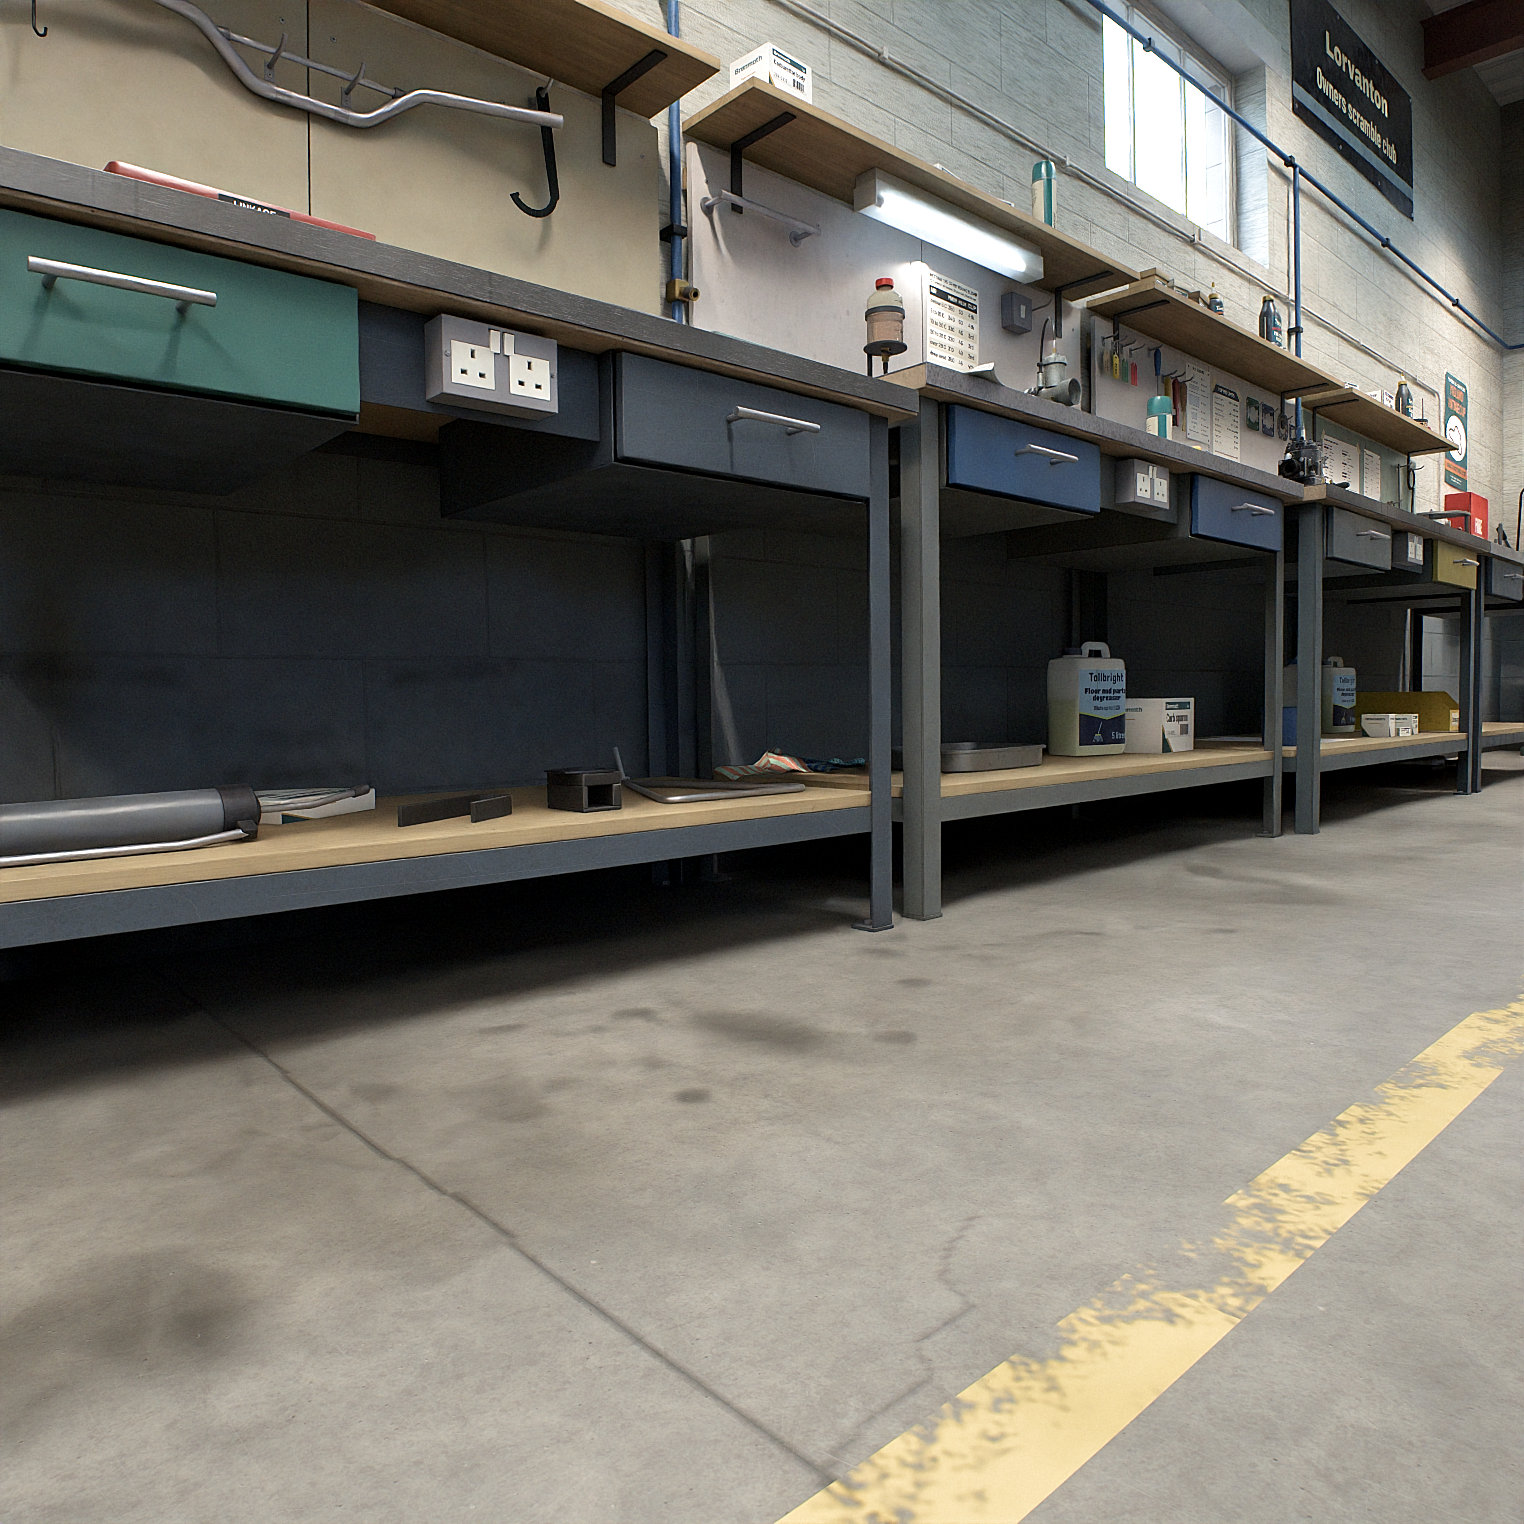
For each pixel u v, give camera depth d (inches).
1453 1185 30.58
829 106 95.46
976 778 77.11
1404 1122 35.28
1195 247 142.56
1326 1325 23.92
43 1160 33.66
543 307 47.85
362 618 68.90
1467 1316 23.99
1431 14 209.96
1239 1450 19.94
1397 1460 19.44
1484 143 236.40
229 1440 20.58
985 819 114.50
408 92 66.49
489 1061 43.30
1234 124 160.28
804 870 90.93
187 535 61.71
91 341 36.67
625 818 54.14
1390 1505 18.32
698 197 84.17
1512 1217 28.52
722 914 72.73
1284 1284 25.71
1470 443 231.44
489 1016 49.59
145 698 60.54
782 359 57.69
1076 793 81.75
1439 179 213.92
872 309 89.88
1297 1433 20.34
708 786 71.28
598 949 62.89
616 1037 46.28
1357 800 141.53
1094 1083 39.79
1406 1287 25.33
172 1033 47.17
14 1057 43.80
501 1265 27.38
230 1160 33.80
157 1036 46.73
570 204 76.43
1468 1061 40.85
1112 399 126.56
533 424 50.52
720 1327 24.53
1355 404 165.56
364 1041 45.99
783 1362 23.15
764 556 92.03
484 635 74.74
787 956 60.55
